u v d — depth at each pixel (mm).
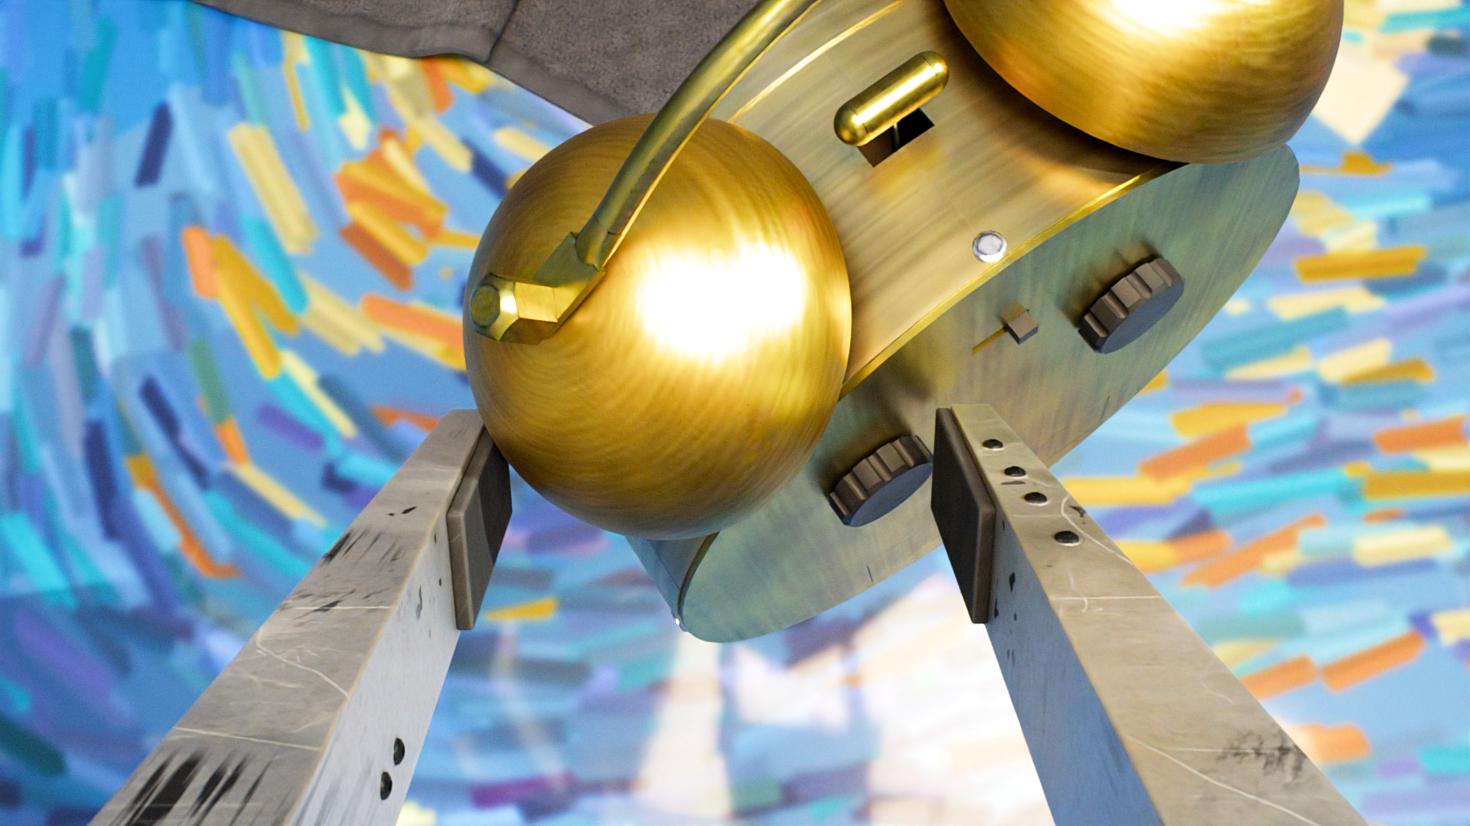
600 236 136
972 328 161
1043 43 148
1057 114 151
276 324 473
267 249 480
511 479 457
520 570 450
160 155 490
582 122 484
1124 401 248
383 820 119
